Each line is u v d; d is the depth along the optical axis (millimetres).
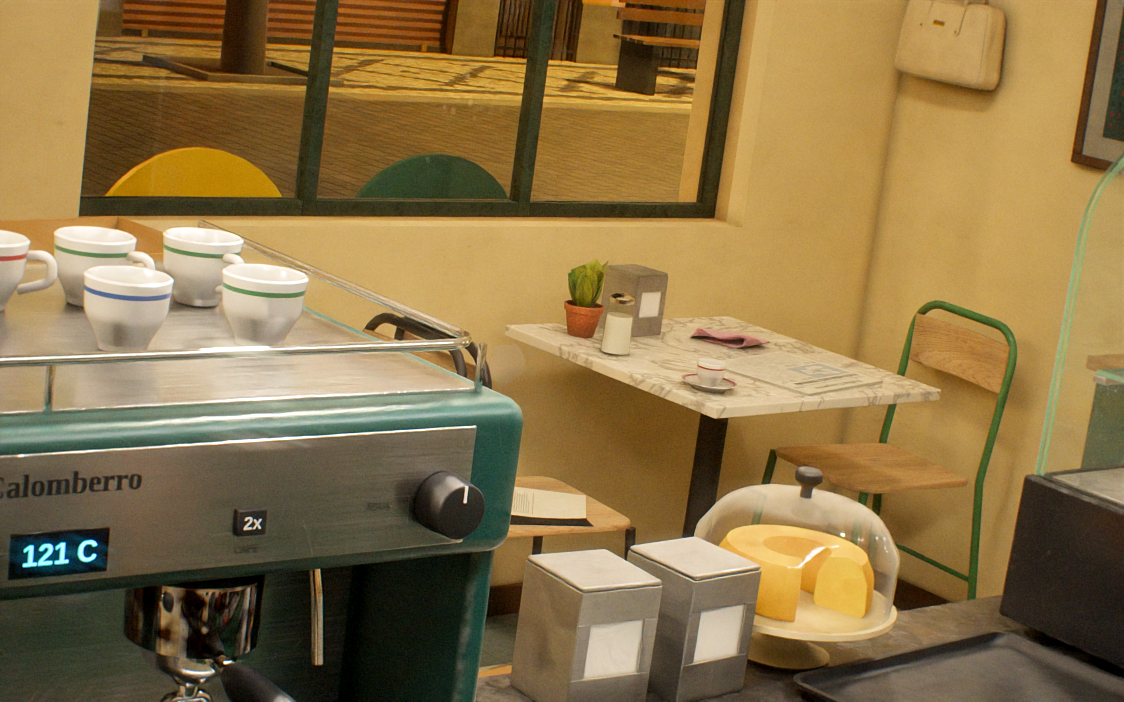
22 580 1332
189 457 1385
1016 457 5424
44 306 1623
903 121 5683
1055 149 5295
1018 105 5380
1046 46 5303
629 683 2282
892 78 5672
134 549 1377
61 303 1640
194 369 1498
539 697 2283
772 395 4643
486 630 5177
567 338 4931
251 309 1559
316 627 1586
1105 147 5160
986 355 5340
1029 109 5353
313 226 4700
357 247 4783
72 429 1338
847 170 5654
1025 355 5392
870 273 5795
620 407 5375
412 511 1506
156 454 1369
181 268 1671
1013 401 5427
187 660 1462
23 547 1326
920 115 5636
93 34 4269
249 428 1413
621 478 5437
